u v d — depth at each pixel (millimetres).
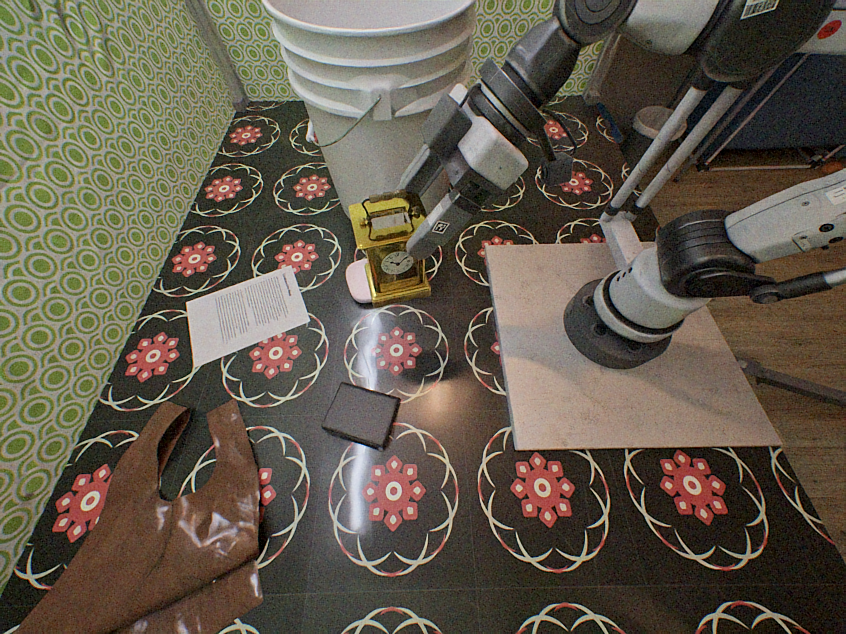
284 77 901
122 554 405
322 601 393
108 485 457
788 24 184
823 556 413
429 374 534
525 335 548
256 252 667
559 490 449
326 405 509
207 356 552
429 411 504
